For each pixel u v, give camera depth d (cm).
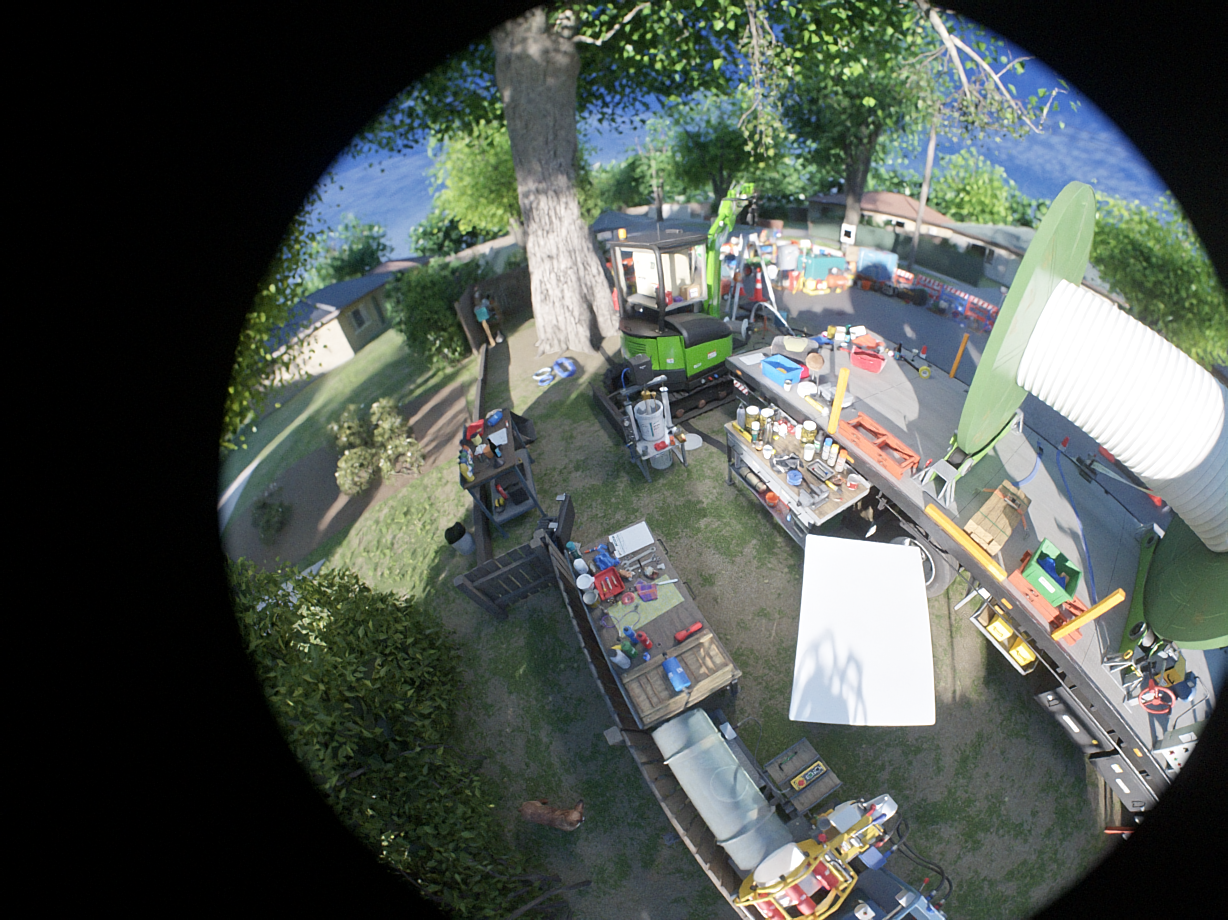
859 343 418.9
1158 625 112.1
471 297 726.0
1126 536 202.4
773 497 319.3
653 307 387.5
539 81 254.8
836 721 159.9
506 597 252.8
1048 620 162.1
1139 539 197.3
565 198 443.3
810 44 280.0
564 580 229.3
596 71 347.0
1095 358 130.3
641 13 243.8
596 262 570.1
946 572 232.9
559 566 235.8
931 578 250.2
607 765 187.9
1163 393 98.8
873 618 202.3
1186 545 122.9
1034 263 105.0
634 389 317.5
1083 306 131.0
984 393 163.9
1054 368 157.4
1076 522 217.2
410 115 224.3
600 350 623.9
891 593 213.8
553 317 590.3
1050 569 168.6
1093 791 126.6
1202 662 102.7
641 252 369.9
